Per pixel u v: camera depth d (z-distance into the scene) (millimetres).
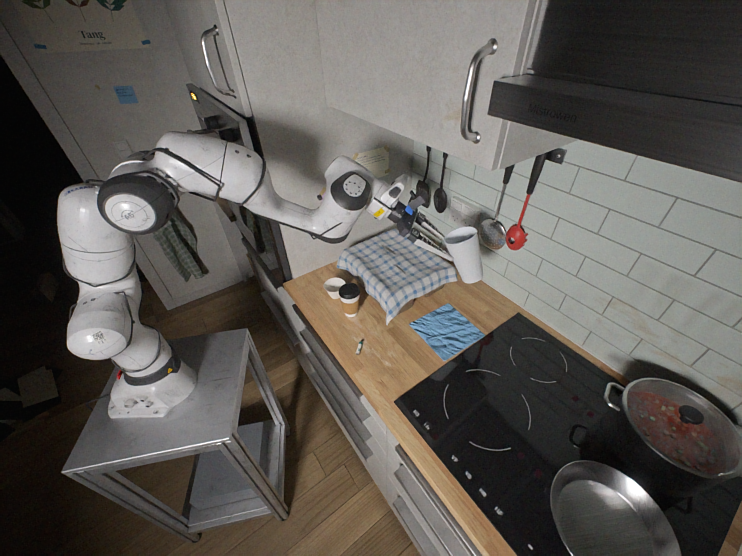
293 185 997
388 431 903
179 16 957
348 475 1502
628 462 681
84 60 1468
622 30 372
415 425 773
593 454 725
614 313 836
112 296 720
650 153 340
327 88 886
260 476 1073
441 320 1032
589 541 605
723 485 680
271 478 1360
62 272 2626
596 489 669
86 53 1461
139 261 2024
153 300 2381
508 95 437
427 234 1342
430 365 906
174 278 2222
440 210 1185
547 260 933
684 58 342
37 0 1313
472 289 1145
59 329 2173
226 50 741
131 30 1505
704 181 602
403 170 1237
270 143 891
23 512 1401
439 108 601
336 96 866
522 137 564
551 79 447
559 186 821
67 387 1848
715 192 596
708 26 321
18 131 5048
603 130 365
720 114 307
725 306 649
